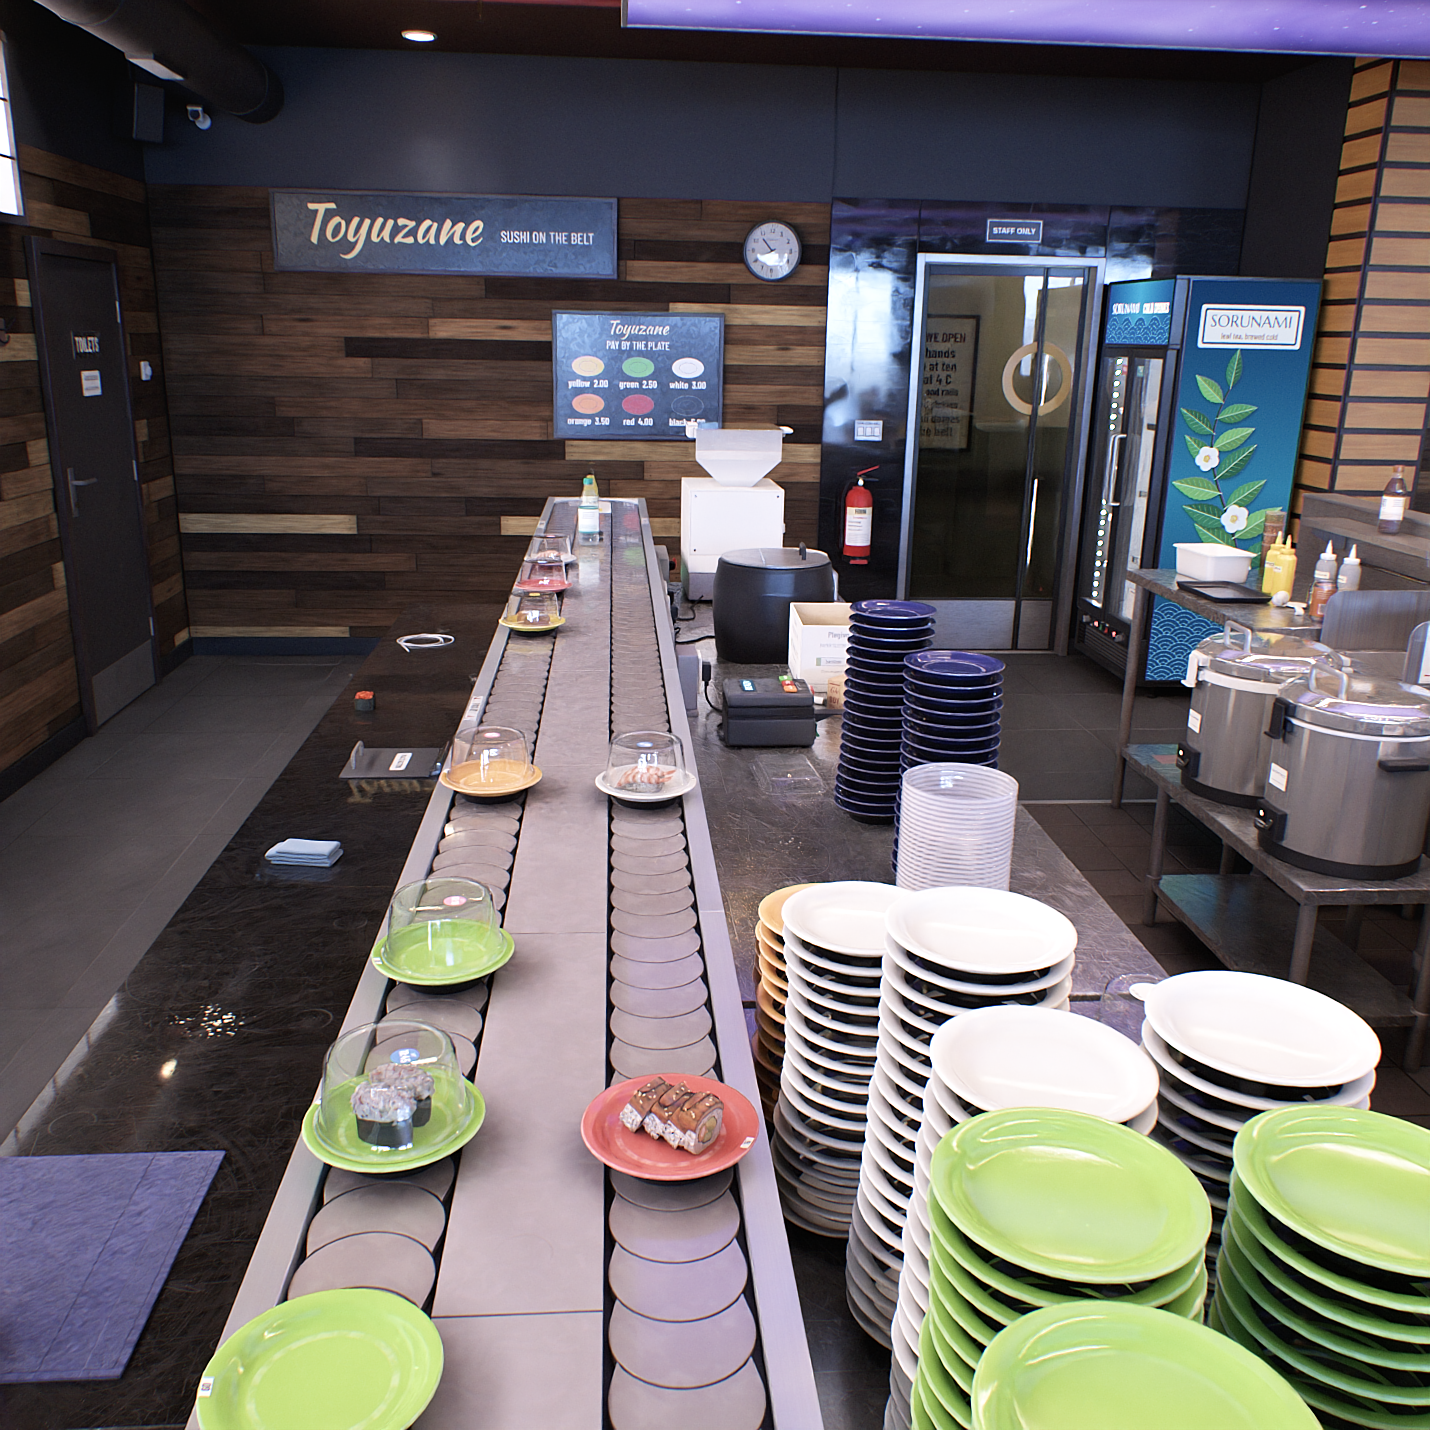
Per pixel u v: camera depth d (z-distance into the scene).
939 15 4.107
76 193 5.483
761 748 2.686
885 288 6.693
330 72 6.207
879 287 6.690
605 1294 0.943
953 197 6.603
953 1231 0.701
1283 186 6.356
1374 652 3.784
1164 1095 0.867
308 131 6.272
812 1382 0.850
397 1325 0.865
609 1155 1.039
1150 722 6.083
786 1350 0.877
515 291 6.561
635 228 6.518
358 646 6.996
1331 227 5.937
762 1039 1.370
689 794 1.931
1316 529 4.437
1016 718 6.104
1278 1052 0.867
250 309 6.486
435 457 6.759
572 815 1.837
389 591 6.939
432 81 6.253
